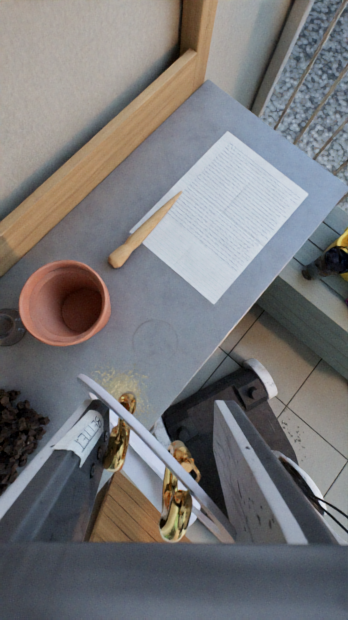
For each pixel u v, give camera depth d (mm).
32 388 396
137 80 422
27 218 379
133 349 411
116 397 397
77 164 384
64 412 391
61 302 404
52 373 400
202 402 1039
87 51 325
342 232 892
